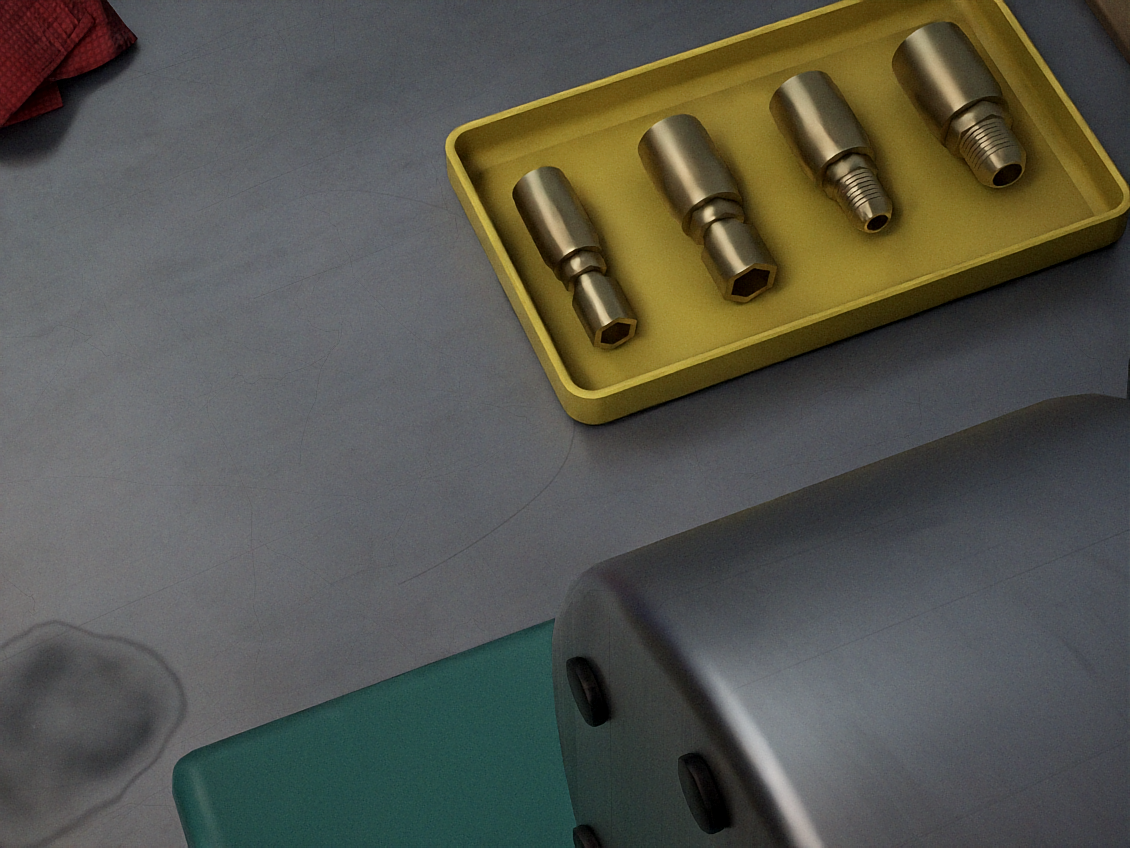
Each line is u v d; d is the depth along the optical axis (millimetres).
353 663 852
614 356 910
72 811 826
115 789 830
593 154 957
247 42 992
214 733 840
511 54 986
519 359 914
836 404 902
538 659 692
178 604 865
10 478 892
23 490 889
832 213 941
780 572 449
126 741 839
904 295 904
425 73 982
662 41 988
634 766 489
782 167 952
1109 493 449
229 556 874
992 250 931
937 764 410
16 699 848
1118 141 960
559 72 981
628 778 499
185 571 871
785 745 415
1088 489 451
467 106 974
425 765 676
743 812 419
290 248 941
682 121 934
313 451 895
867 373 908
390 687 689
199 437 899
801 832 405
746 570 453
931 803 406
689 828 462
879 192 923
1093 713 414
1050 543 440
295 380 911
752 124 963
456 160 935
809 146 932
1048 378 906
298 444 897
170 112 975
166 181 958
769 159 954
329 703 688
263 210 950
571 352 911
